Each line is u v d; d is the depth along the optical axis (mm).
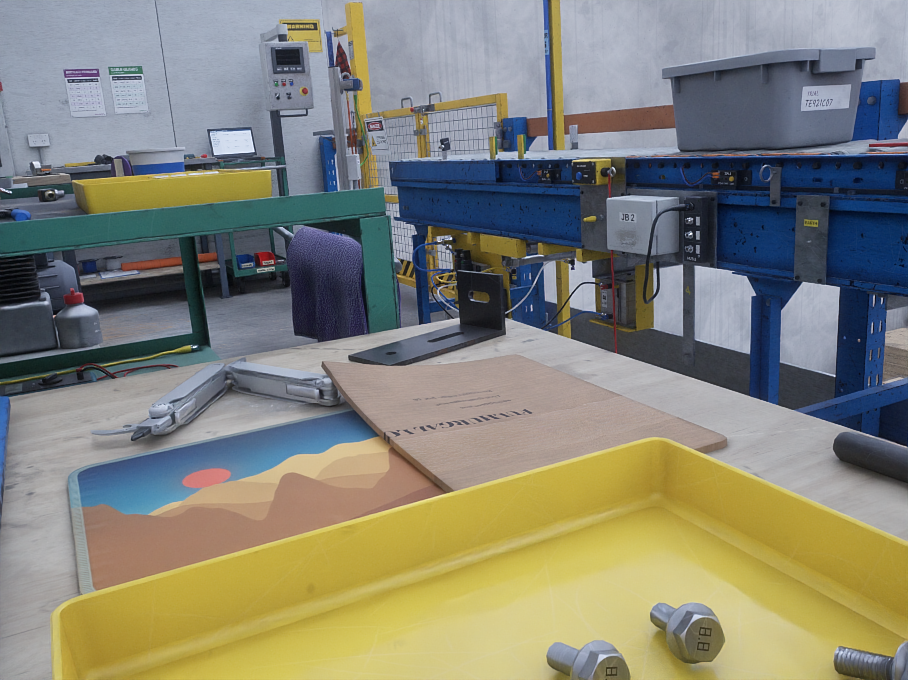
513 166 2447
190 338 1738
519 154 2423
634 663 244
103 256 5489
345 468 405
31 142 5139
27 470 440
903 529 316
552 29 3088
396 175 3177
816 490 354
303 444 442
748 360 2717
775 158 1580
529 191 2341
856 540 264
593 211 2056
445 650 257
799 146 1751
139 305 5244
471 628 267
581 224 2111
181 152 1313
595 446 406
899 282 1390
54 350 1867
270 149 5859
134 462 433
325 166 5962
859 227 1441
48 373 1603
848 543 267
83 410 540
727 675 236
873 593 260
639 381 520
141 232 628
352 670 250
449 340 642
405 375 530
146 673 255
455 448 408
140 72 5378
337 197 694
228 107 5675
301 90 5294
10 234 588
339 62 5253
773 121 1727
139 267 5208
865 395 1819
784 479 366
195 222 645
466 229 2731
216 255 5417
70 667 237
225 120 5682
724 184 1686
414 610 280
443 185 2830
